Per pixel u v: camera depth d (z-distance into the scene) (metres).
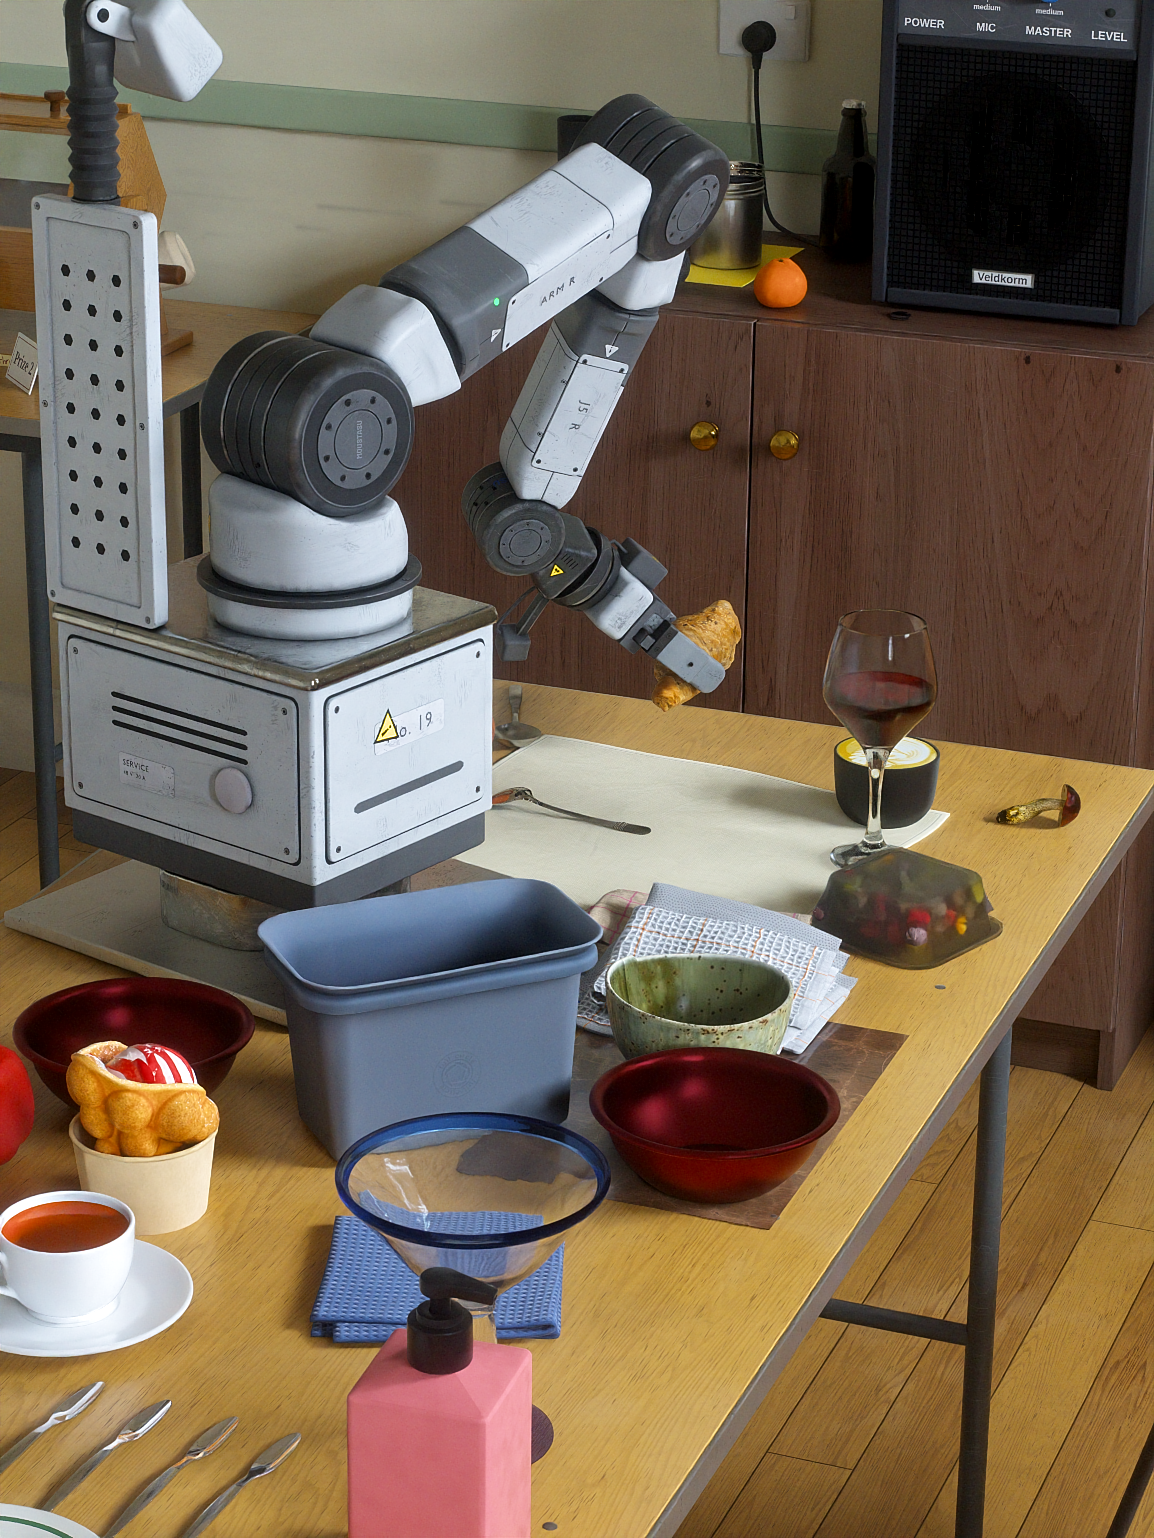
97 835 2.732
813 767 3.101
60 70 4.733
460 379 2.676
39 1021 2.492
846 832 2.957
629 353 2.886
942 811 3.008
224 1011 2.510
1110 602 3.969
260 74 4.650
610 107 2.775
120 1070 2.288
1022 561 3.990
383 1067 2.373
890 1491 3.379
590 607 3.029
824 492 4.048
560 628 4.222
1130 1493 3.179
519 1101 2.425
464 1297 1.873
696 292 4.134
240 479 2.619
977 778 3.081
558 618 4.219
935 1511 3.348
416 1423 1.868
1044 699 4.033
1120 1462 3.431
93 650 2.668
